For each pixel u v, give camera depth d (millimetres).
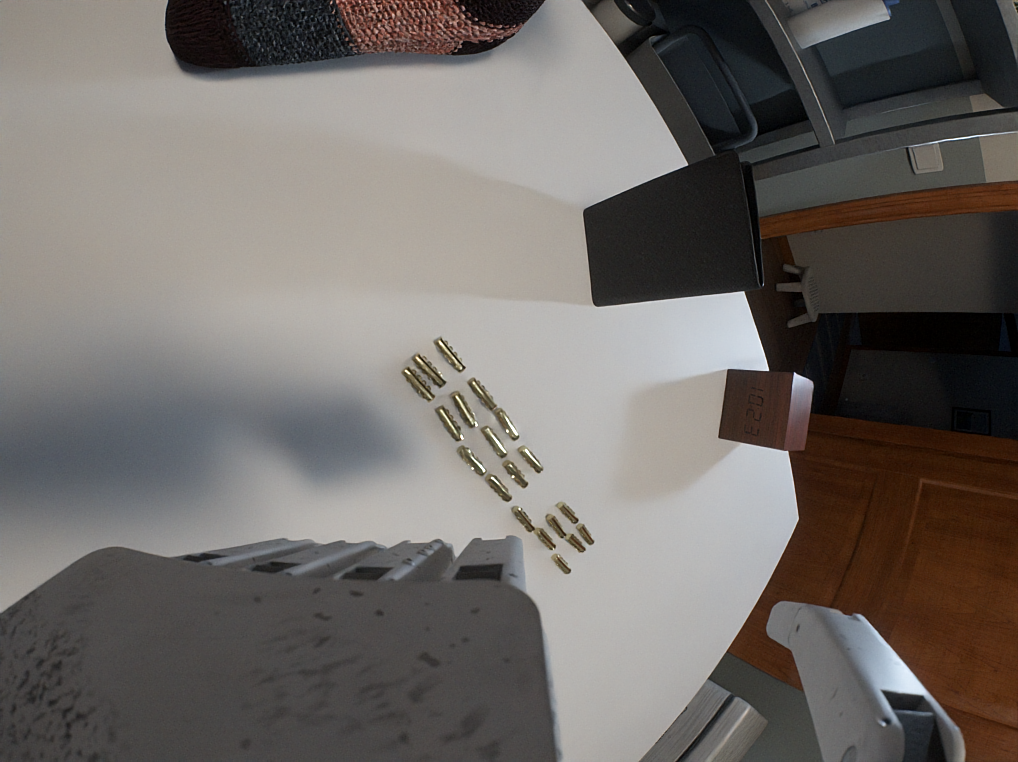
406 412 229
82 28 77
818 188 728
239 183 166
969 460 708
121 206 130
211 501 172
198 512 167
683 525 391
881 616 669
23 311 101
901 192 548
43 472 112
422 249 226
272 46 133
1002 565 431
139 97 121
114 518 139
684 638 438
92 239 123
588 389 300
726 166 173
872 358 2944
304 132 180
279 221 181
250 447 183
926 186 484
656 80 612
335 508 210
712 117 745
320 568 64
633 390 327
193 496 166
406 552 77
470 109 231
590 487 310
